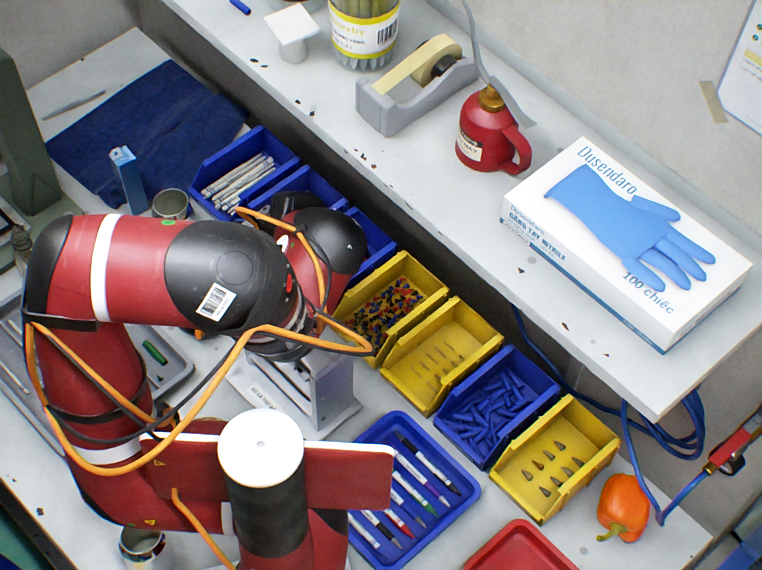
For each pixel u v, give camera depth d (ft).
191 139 6.959
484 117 4.382
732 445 4.831
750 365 4.911
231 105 7.149
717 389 5.201
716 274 4.165
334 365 5.557
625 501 5.653
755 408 5.074
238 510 4.044
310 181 6.755
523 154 4.360
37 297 3.673
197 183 6.751
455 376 5.979
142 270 3.574
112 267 3.575
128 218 3.681
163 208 6.550
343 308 6.316
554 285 4.323
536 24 4.607
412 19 4.998
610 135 4.640
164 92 7.216
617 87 4.468
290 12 4.773
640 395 4.096
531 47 4.717
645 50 4.234
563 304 4.282
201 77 7.480
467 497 5.885
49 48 7.268
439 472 5.921
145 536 5.718
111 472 3.732
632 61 4.320
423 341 6.337
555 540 5.799
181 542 5.762
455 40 4.941
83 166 6.914
